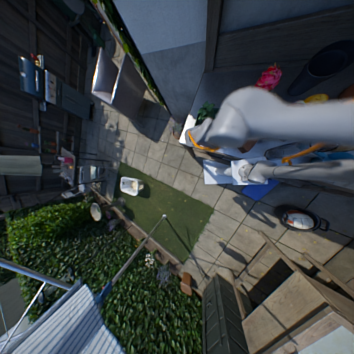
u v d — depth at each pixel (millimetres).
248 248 1213
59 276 1271
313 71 359
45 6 1822
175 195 1640
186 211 1568
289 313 631
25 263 1274
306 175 184
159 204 1814
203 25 412
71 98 2131
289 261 758
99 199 2817
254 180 366
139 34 529
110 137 2352
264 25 342
